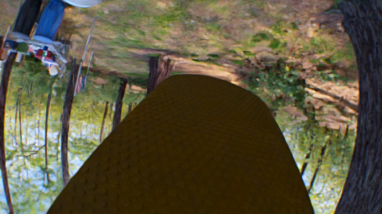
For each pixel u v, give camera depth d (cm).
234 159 6.5
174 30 249.3
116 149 5.6
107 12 197.2
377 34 53.4
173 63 437.6
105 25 246.2
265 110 11.9
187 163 5.8
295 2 112.2
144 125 7.1
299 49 200.5
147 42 325.4
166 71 435.3
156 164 5.4
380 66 56.7
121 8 186.6
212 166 5.9
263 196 5.0
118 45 366.4
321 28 131.5
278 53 243.4
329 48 159.4
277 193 5.1
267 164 6.6
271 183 5.5
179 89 11.7
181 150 6.3
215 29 221.1
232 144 7.3
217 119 9.1
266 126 9.7
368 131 66.8
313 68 245.5
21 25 102.4
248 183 5.5
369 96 67.5
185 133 7.4
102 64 673.6
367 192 54.3
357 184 64.6
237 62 338.8
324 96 404.0
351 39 93.2
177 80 13.3
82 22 229.3
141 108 8.3
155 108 8.6
